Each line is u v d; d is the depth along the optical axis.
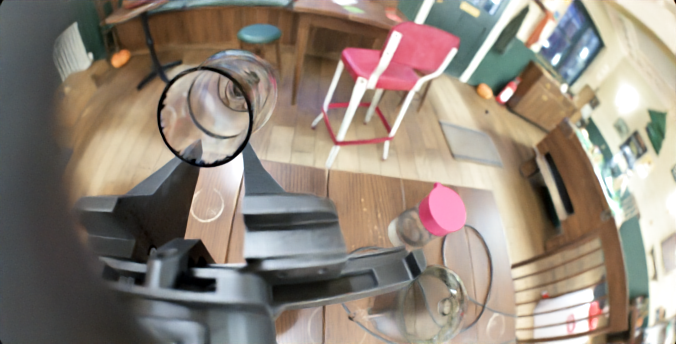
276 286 0.067
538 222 1.494
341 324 0.243
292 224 0.062
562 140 1.196
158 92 1.248
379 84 0.805
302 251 0.056
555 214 1.532
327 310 0.251
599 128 1.983
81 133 0.860
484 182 1.535
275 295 0.065
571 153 1.101
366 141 1.132
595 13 0.807
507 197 1.529
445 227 0.223
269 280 0.058
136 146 0.988
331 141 1.358
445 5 1.653
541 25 1.417
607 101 1.680
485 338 0.254
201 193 0.291
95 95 1.059
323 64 1.830
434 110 1.867
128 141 0.984
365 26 0.968
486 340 0.251
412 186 0.392
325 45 1.790
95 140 0.890
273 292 0.065
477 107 2.225
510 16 1.533
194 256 0.054
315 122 1.318
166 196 0.077
